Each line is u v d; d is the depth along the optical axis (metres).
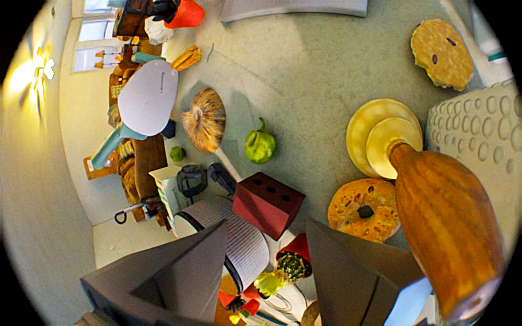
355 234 0.136
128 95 0.223
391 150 0.066
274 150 0.189
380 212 0.118
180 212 0.250
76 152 2.223
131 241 2.750
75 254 1.098
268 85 0.181
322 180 0.173
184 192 0.297
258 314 0.407
